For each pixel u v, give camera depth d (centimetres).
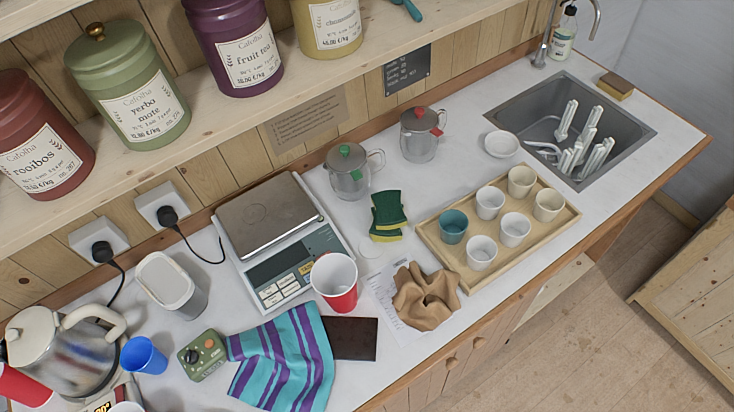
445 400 154.1
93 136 63.2
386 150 110.3
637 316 166.2
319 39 66.2
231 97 65.7
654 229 189.5
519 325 158.2
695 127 107.5
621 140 116.5
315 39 66.4
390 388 75.3
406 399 104.7
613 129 117.2
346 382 76.6
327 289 84.6
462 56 112.4
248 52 59.2
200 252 95.8
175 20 64.1
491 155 106.6
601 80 117.0
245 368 79.0
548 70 125.3
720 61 140.7
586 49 154.7
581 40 147.7
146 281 82.4
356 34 68.6
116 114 53.6
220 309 87.0
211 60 60.3
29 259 76.3
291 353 77.4
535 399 151.4
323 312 85.1
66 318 67.7
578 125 127.9
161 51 66.1
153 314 87.2
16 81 47.1
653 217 193.4
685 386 147.8
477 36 110.2
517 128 128.4
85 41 50.4
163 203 82.9
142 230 89.1
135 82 51.5
